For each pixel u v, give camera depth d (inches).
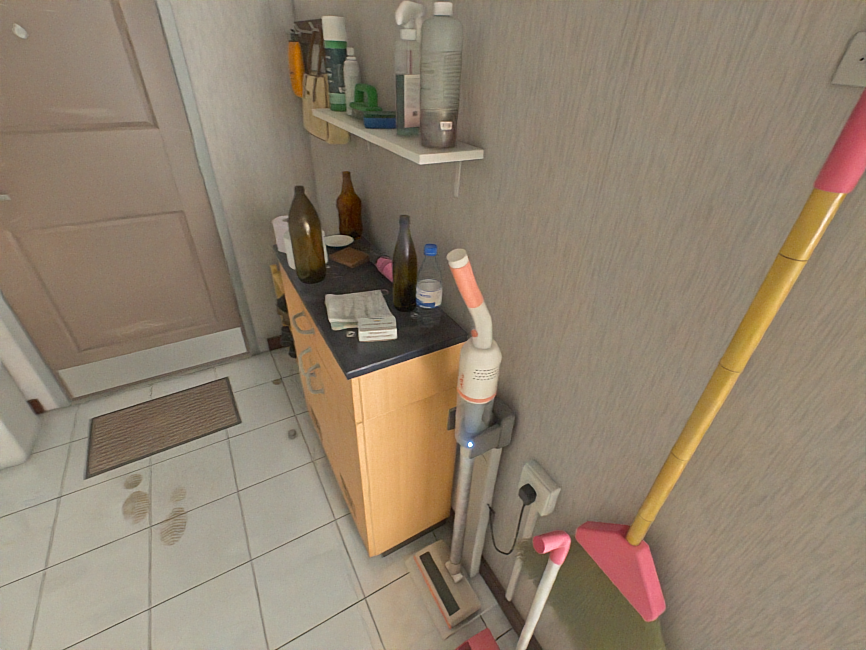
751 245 18.15
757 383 19.36
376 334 38.66
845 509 17.56
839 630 18.95
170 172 67.72
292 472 66.92
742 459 20.87
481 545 50.02
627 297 24.43
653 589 25.51
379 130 38.46
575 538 30.52
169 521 59.39
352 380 36.48
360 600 51.73
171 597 51.29
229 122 68.33
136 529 58.25
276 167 75.35
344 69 44.05
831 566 18.57
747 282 18.65
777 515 20.07
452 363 42.28
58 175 61.00
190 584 52.59
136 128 62.88
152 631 48.27
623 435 27.41
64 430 72.46
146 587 52.13
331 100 48.43
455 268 26.57
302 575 53.94
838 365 16.54
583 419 30.42
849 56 14.00
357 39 47.67
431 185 41.26
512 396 38.02
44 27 53.25
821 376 17.12
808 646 20.35
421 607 51.31
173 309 78.70
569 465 33.23
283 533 58.50
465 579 52.44
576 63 23.47
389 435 42.94
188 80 62.73
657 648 26.98
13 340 68.25
